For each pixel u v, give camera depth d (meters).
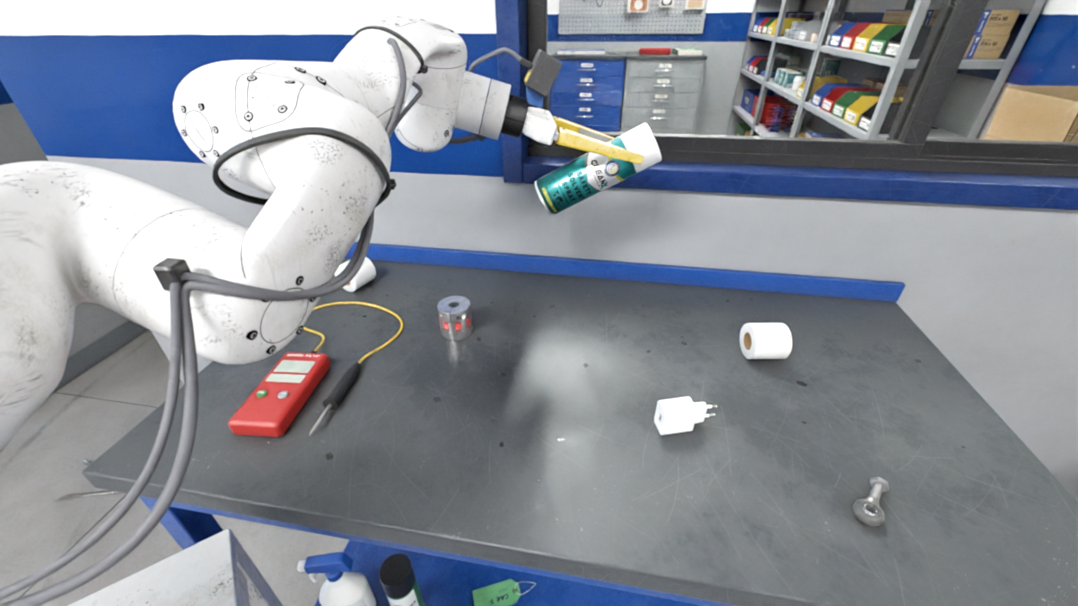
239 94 0.285
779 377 0.692
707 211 0.847
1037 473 0.545
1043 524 0.492
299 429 0.615
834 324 0.806
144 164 1.017
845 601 0.430
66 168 0.266
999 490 0.527
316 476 0.552
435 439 0.598
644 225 0.884
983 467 0.553
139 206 0.268
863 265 0.850
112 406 1.841
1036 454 1.013
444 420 0.626
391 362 0.730
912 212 0.784
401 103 0.413
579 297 0.890
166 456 0.579
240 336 0.260
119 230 0.257
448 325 0.760
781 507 0.512
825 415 0.626
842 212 0.805
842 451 0.575
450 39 0.478
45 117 0.996
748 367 0.711
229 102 0.284
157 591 0.472
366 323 0.823
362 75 0.396
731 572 0.453
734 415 0.628
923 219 0.787
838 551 0.470
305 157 0.272
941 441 0.587
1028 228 0.765
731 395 0.660
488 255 0.969
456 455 0.576
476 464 0.564
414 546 0.511
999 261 0.803
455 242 0.983
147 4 0.824
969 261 0.812
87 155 1.032
